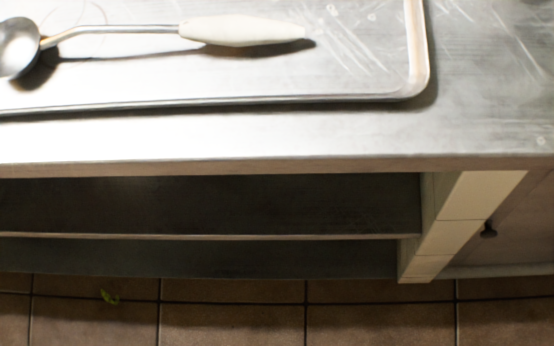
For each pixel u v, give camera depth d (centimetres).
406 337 119.9
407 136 41.9
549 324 117.1
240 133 43.2
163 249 116.9
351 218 78.4
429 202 70.5
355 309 122.7
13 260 119.3
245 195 80.7
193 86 44.4
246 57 44.7
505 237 86.6
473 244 91.7
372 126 42.3
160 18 46.5
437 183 64.4
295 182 80.5
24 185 84.4
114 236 81.6
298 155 42.3
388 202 78.5
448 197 58.0
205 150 43.0
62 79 45.9
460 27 44.0
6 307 129.9
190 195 81.4
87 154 43.9
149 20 46.6
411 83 42.7
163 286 128.1
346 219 78.4
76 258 118.1
